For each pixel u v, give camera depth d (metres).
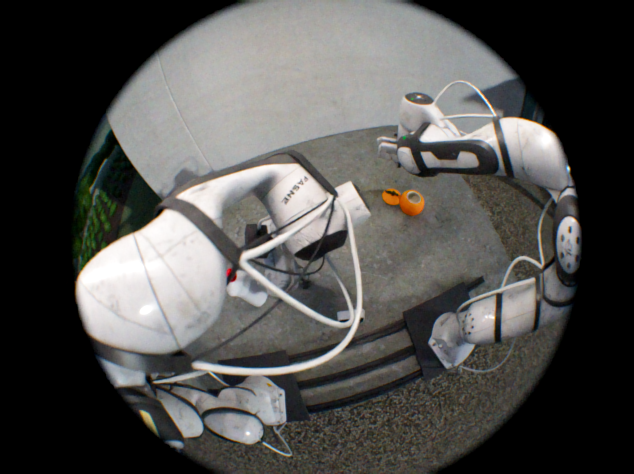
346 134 1.150
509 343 1.167
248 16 0.328
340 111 1.091
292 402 0.564
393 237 0.841
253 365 0.631
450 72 0.819
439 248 0.801
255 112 0.931
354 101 1.042
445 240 0.814
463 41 0.446
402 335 0.674
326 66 0.786
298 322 0.729
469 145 0.232
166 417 0.069
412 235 0.837
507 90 0.784
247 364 0.633
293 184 0.295
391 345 0.663
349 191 0.352
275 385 0.593
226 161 1.149
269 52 0.619
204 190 0.180
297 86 0.866
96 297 0.052
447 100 1.084
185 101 0.664
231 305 0.771
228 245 0.165
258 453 0.944
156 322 0.094
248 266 0.176
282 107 0.962
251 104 0.876
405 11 0.344
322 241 0.272
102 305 0.056
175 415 0.137
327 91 0.941
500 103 1.011
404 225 0.860
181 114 0.720
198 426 0.169
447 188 0.931
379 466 0.802
